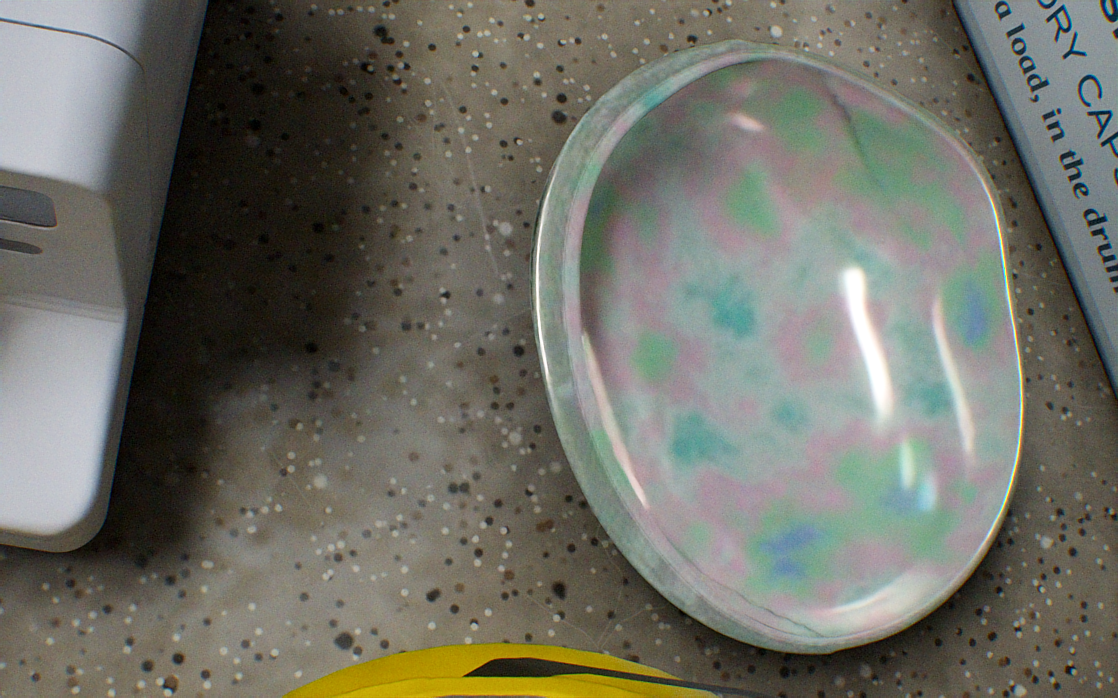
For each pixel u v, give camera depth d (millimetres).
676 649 278
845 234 300
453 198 292
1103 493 313
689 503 278
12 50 179
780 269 300
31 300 225
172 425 265
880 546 279
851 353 298
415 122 294
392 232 287
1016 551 303
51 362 225
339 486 270
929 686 289
